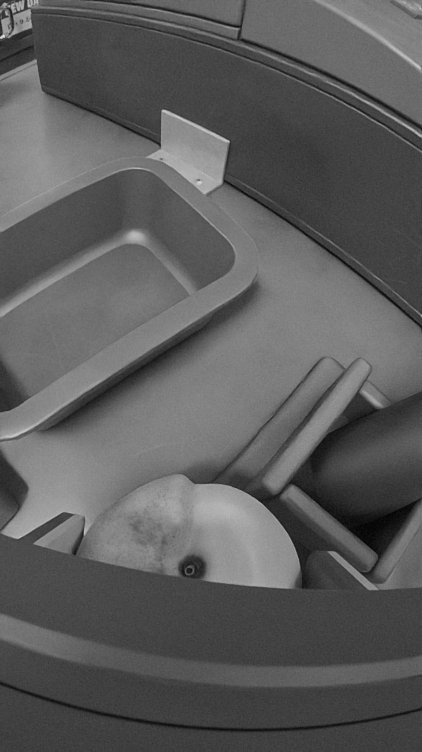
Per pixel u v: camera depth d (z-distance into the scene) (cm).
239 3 14.0
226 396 20.5
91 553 10.0
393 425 13.6
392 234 19.7
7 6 78.0
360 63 13.3
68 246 21.3
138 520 10.4
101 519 10.9
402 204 17.8
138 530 10.2
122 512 10.8
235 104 20.0
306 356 21.7
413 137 14.4
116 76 23.7
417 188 16.4
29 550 5.7
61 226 19.9
